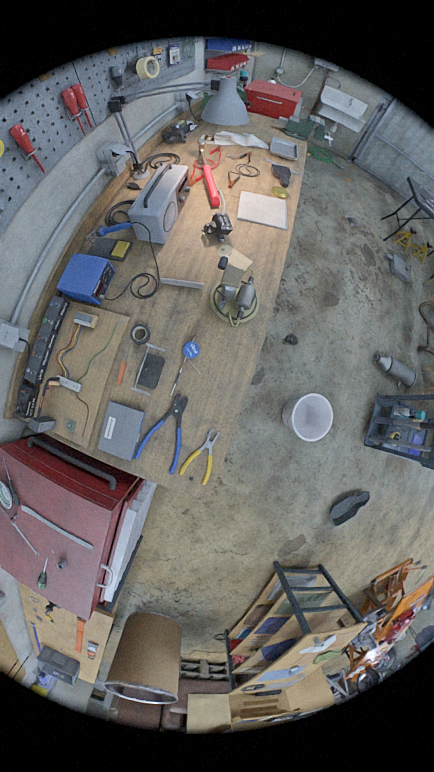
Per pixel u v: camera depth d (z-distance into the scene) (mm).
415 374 1450
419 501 1502
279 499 1525
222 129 718
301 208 1627
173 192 545
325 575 1326
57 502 548
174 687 663
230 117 335
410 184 912
